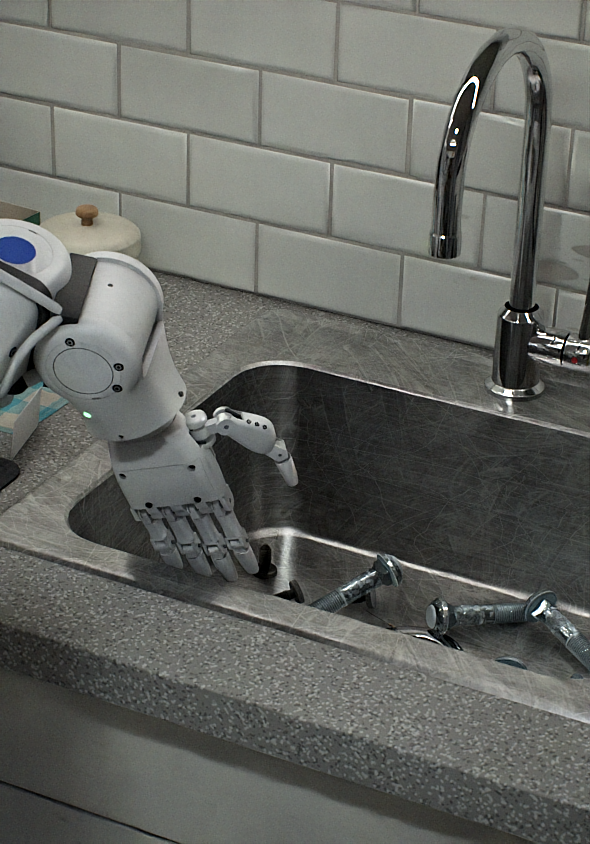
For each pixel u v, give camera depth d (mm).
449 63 1859
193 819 1585
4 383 1463
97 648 1508
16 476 1722
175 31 1974
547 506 1860
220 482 1605
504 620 1849
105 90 2037
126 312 1494
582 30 1793
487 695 1470
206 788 1565
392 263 1973
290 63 1932
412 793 1422
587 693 1472
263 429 1586
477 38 1837
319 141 1953
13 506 1676
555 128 1840
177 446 1570
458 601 1891
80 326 1467
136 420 1525
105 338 1467
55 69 2053
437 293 1963
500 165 1879
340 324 1996
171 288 2068
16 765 1648
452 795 1407
